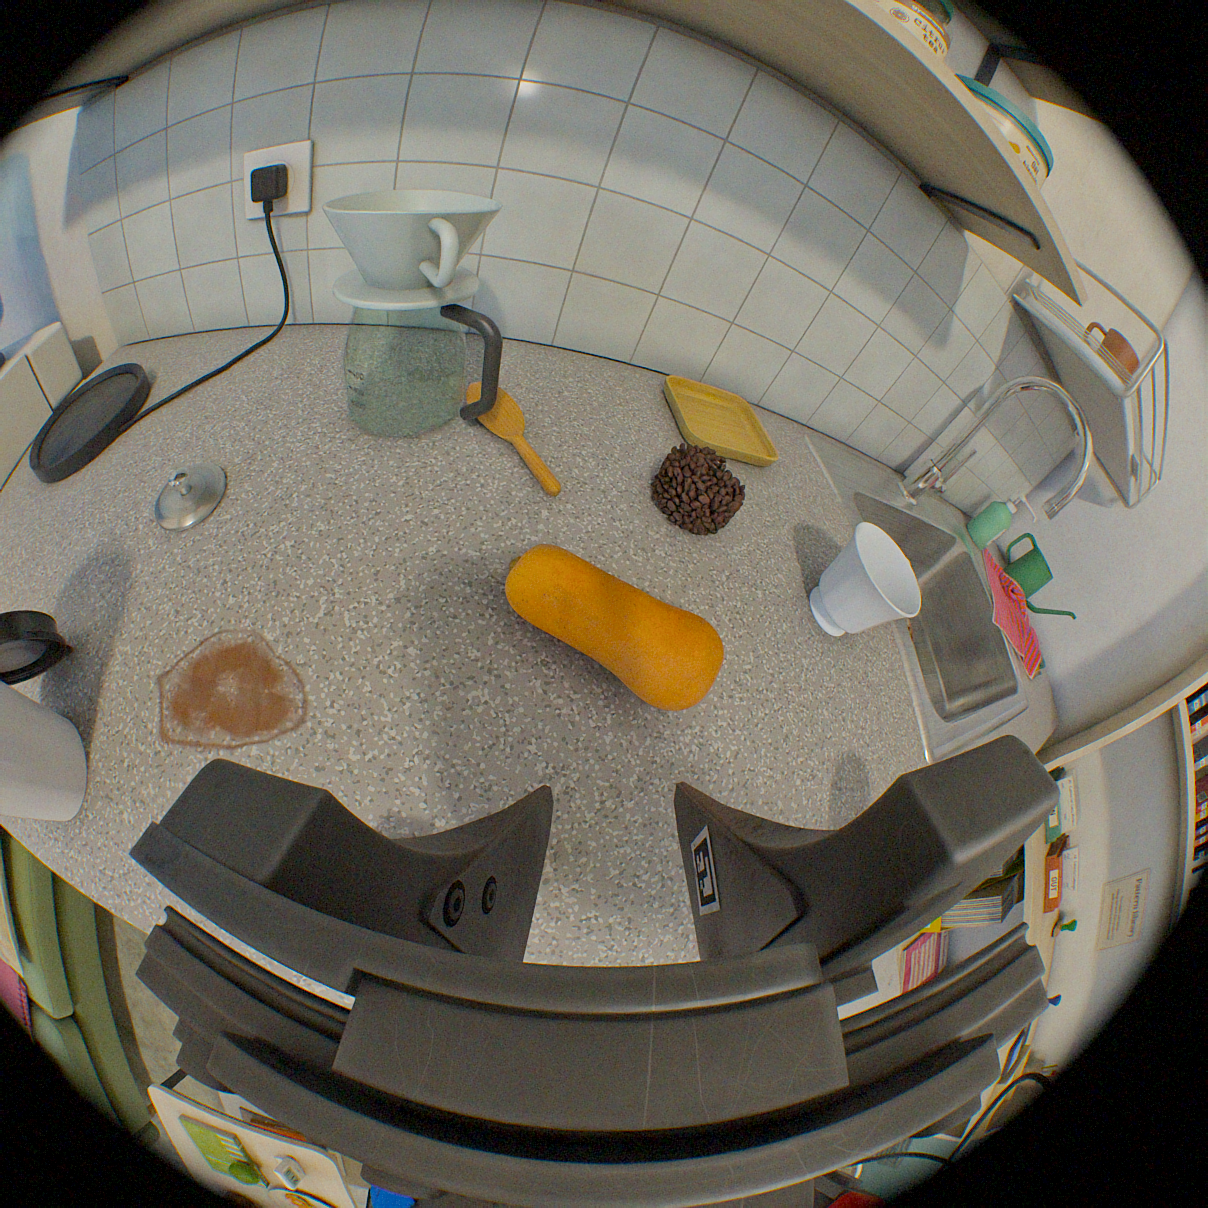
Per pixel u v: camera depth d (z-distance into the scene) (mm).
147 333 293
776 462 427
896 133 115
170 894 98
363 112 168
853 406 476
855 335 376
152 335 299
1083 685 362
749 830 64
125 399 228
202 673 170
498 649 231
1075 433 367
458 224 168
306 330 359
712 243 311
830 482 446
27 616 87
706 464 308
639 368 456
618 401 399
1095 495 351
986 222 134
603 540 293
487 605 244
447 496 279
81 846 80
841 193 223
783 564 334
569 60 147
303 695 186
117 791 113
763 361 436
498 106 189
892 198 204
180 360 294
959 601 554
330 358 337
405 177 242
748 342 415
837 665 290
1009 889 304
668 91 170
